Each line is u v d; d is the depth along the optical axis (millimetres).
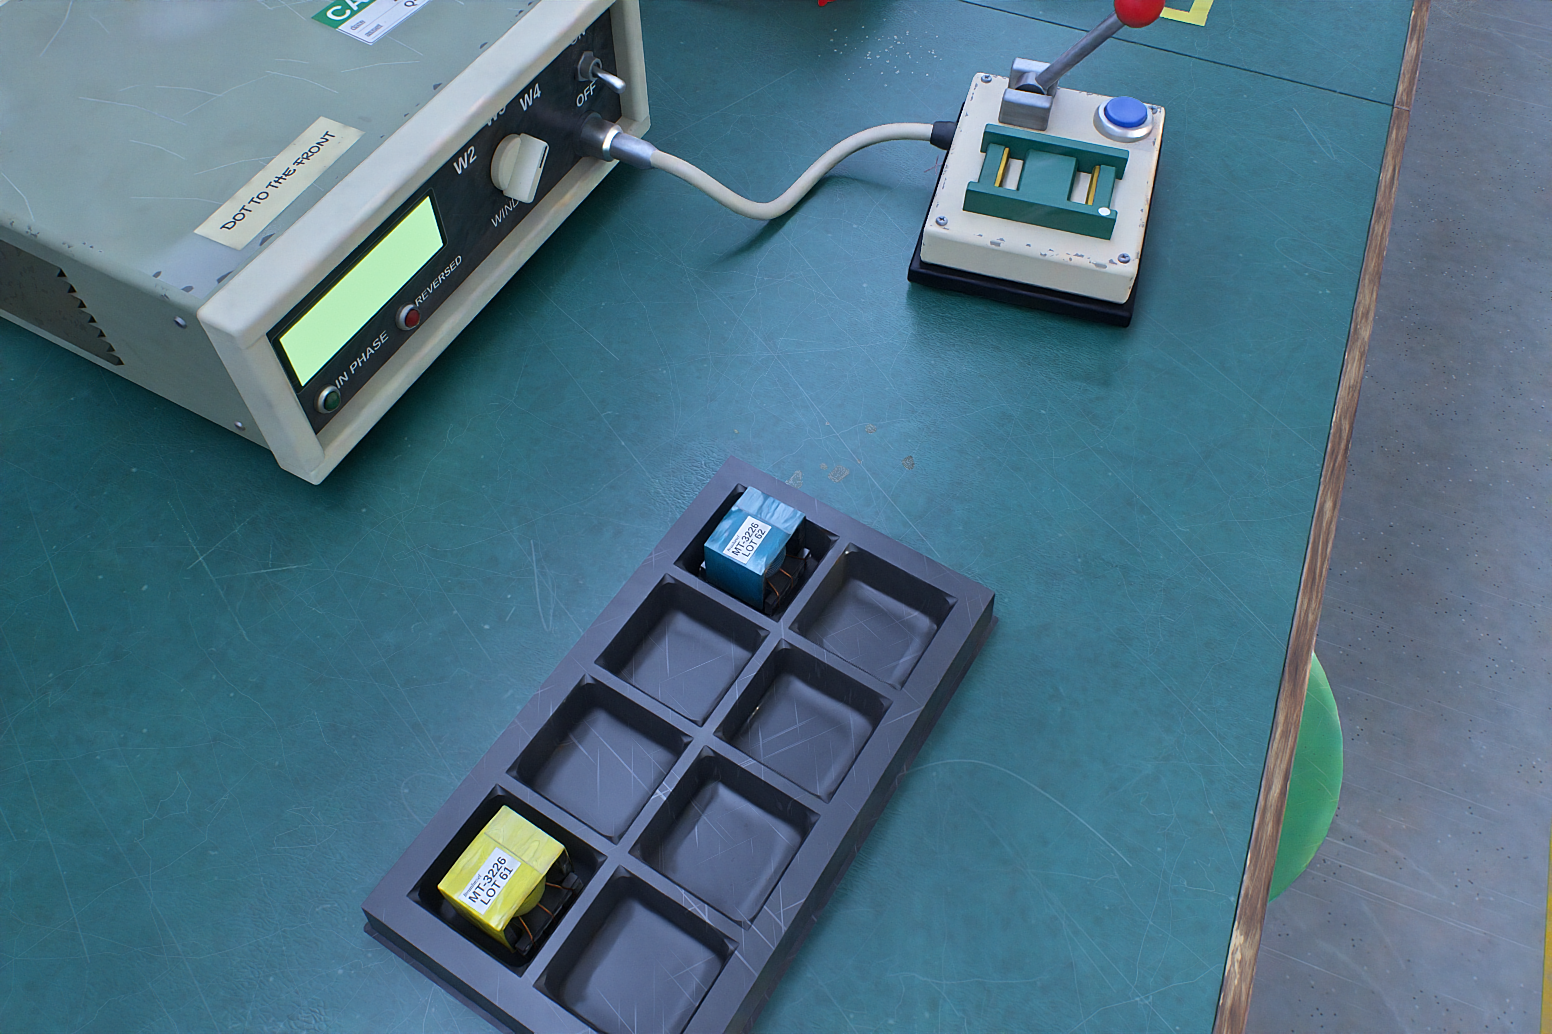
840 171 627
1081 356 558
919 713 431
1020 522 506
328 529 500
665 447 525
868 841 428
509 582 486
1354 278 588
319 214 454
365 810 433
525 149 533
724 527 459
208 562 490
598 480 515
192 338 451
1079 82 671
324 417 498
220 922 411
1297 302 578
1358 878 1180
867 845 427
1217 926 413
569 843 413
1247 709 459
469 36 521
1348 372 554
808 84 667
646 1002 395
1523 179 1755
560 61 547
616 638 448
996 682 464
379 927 399
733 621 458
